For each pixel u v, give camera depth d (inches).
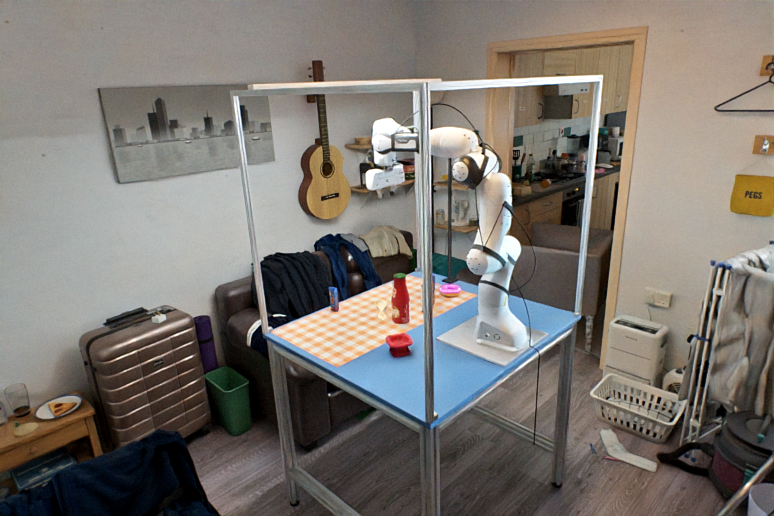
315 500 95.45
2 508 60.93
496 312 75.02
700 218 108.91
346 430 114.46
